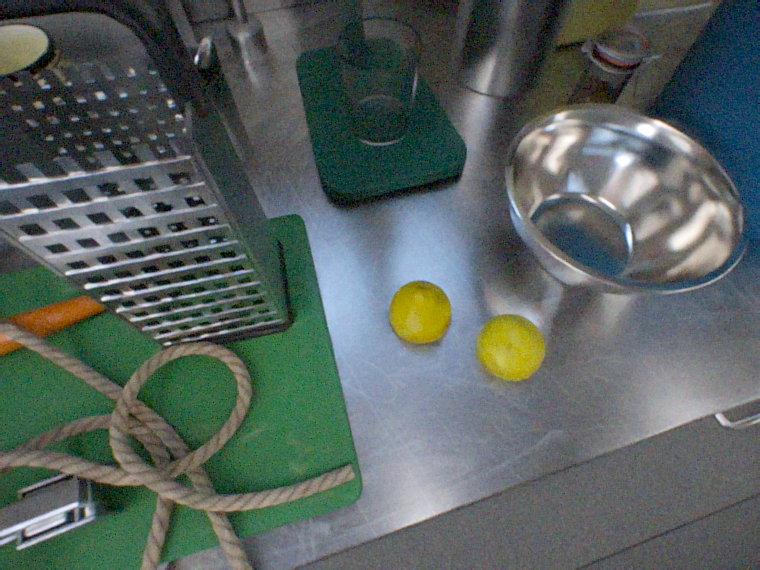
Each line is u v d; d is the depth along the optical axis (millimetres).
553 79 511
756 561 1036
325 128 436
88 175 169
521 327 323
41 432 301
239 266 367
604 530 1062
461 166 422
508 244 398
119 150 236
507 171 330
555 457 311
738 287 380
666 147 367
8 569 263
